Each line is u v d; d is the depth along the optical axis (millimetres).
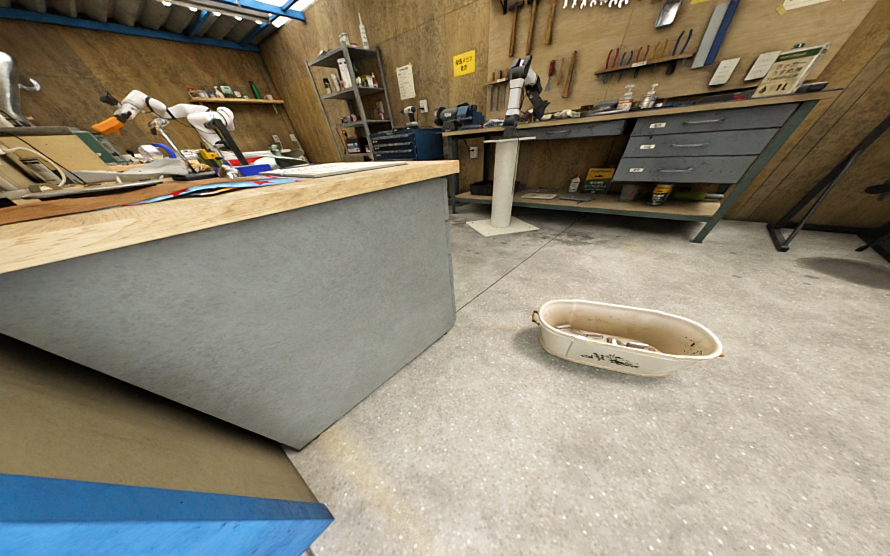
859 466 511
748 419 605
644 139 1324
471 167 2670
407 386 762
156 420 342
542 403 681
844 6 1077
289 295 401
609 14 1460
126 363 290
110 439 259
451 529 476
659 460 546
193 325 322
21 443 193
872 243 1208
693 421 611
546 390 714
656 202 1586
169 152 1513
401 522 490
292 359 463
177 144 3289
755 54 1270
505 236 1810
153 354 305
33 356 272
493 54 1902
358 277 491
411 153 2482
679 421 614
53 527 164
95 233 220
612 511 480
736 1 1194
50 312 233
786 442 557
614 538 449
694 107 1139
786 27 1180
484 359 831
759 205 1623
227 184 353
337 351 542
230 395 404
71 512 175
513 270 1353
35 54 2387
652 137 1301
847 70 1180
